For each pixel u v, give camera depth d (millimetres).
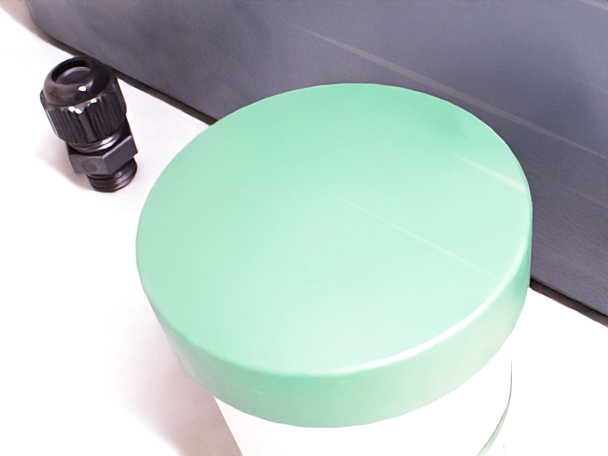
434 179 112
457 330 99
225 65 189
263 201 108
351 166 113
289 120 117
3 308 174
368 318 98
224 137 114
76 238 187
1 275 179
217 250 103
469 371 107
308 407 99
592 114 143
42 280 179
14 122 208
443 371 102
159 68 205
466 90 155
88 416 161
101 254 185
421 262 104
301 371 94
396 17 151
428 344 97
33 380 164
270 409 100
